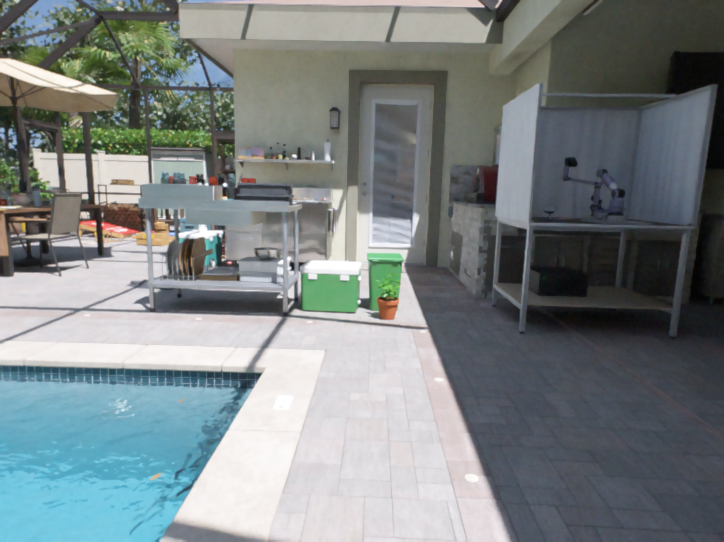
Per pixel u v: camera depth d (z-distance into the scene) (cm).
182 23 570.7
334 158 651.6
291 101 641.0
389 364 291.8
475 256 486.6
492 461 189.7
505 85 629.0
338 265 413.6
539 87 332.3
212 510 157.5
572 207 433.2
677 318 356.2
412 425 216.8
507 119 406.7
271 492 167.2
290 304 435.9
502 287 421.1
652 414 234.7
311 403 236.4
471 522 154.6
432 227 660.9
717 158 502.5
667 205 376.7
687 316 428.1
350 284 403.2
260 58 633.2
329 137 647.2
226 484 171.2
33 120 825.2
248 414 223.6
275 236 597.9
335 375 273.1
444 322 388.8
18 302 421.4
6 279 518.1
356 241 667.9
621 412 235.8
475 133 640.2
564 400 247.5
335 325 372.3
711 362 311.0
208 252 440.4
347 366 286.8
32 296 444.5
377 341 335.5
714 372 293.4
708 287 471.5
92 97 623.1
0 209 522.2
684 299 478.5
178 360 290.6
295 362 291.3
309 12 564.1
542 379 274.5
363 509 159.7
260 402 236.3
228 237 600.1
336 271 402.1
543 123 421.9
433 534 148.8
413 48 611.0
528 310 435.4
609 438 210.4
